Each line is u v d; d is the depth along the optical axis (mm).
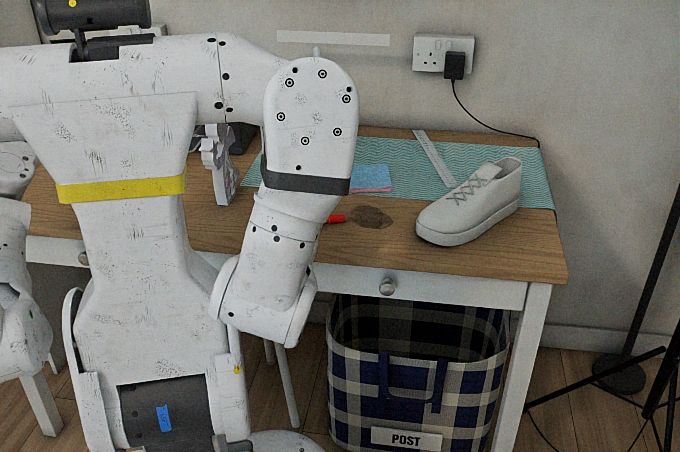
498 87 1564
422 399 1434
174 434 842
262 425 1741
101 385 800
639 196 1665
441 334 1749
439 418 1514
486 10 1466
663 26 1419
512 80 1548
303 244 730
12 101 627
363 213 1290
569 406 1789
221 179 1279
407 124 1660
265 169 697
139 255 730
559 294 1886
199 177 1426
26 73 627
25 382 1586
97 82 638
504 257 1159
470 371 1408
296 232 719
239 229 1243
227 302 774
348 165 687
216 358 804
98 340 770
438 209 1182
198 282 783
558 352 1973
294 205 706
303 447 1232
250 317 776
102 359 783
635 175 1634
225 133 1258
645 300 1702
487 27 1487
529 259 1153
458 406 1480
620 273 1810
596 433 1707
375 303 1724
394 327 1764
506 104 1585
